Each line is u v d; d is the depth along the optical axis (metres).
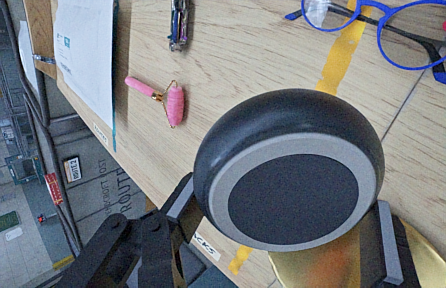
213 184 0.084
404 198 0.161
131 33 0.352
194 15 0.255
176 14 0.251
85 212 1.351
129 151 0.473
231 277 0.359
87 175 1.238
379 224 0.081
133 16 0.336
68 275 0.075
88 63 0.381
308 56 0.186
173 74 0.310
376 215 0.084
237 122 0.077
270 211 0.088
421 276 0.158
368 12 0.144
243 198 0.085
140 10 0.320
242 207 0.088
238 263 0.333
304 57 0.188
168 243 0.085
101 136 0.569
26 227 4.207
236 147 0.076
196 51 0.270
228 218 0.093
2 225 4.102
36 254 3.842
